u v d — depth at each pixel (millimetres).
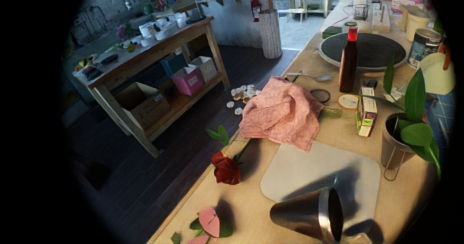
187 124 1847
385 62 489
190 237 271
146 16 2930
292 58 2561
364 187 282
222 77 2104
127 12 3133
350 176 302
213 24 3263
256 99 454
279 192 306
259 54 2863
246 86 2155
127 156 1628
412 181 270
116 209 1200
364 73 534
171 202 1211
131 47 1270
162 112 1610
